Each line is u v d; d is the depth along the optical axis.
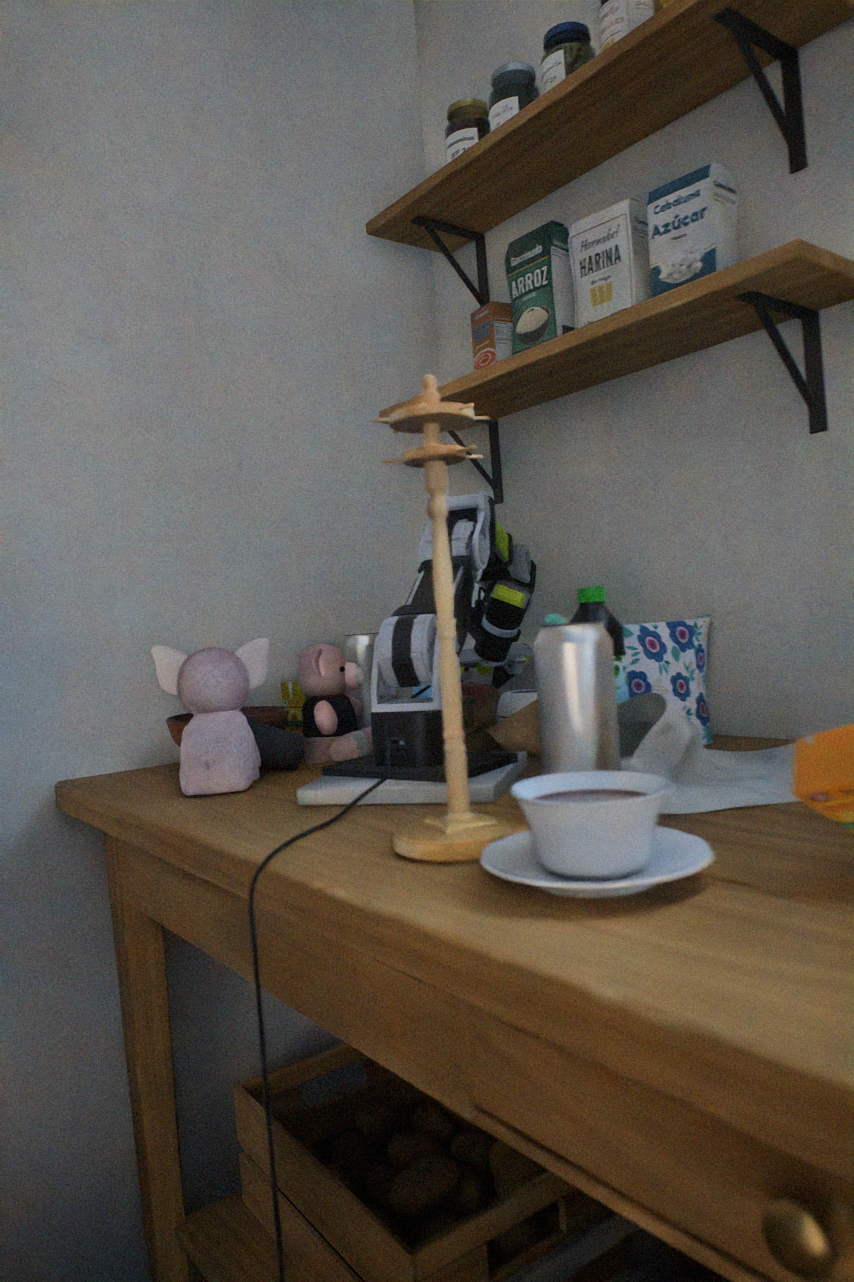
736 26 0.976
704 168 1.018
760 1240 0.402
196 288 1.341
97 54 1.256
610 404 1.313
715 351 1.165
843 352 1.028
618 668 0.913
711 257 1.011
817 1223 0.352
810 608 1.084
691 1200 0.433
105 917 1.230
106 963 1.228
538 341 1.251
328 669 1.186
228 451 1.365
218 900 0.880
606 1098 0.475
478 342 1.367
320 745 1.179
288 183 1.443
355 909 0.576
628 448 1.292
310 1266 1.037
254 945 0.646
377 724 0.947
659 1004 0.388
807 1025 0.358
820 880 0.541
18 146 1.187
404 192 1.589
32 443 1.190
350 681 1.198
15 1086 1.150
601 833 0.537
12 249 1.180
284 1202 1.091
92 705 1.229
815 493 1.069
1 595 1.161
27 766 1.174
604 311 1.145
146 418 1.288
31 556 1.185
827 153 1.025
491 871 0.555
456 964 0.493
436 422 0.682
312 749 1.177
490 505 1.150
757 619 1.143
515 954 0.460
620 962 0.439
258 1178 1.152
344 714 1.192
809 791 0.531
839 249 1.023
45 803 1.187
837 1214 0.367
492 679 1.454
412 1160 1.143
